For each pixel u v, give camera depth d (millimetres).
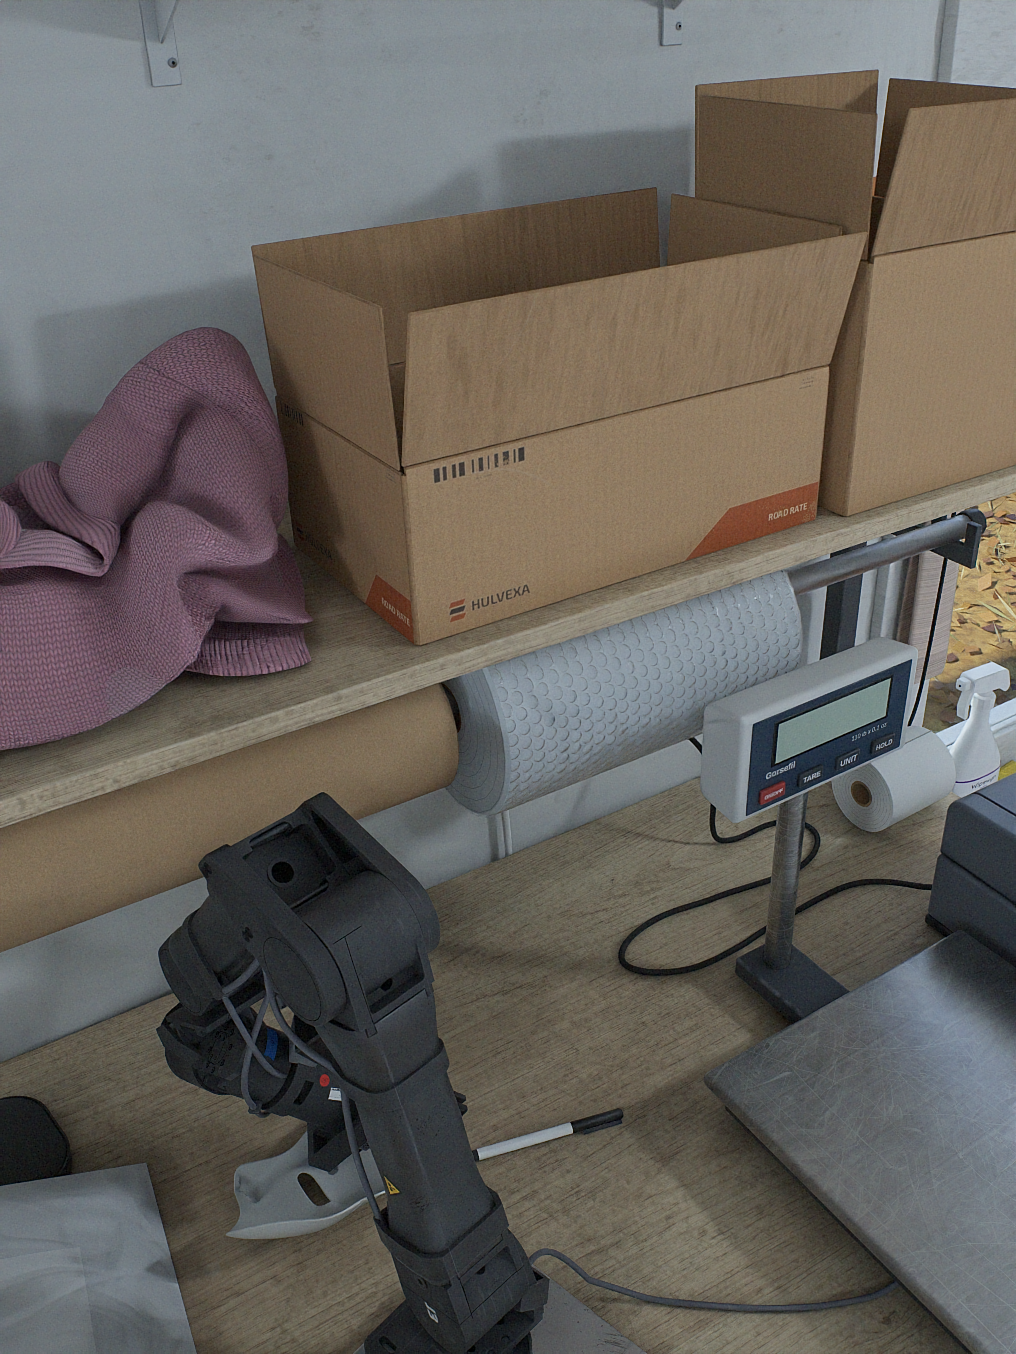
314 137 958
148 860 859
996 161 874
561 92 1051
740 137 940
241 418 815
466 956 1245
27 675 726
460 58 992
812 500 953
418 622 801
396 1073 719
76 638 746
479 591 817
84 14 839
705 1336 891
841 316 876
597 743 1001
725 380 852
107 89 867
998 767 1843
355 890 713
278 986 716
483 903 1314
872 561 1218
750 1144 1036
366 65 955
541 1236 968
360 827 748
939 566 1523
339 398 793
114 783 707
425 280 927
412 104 988
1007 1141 963
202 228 943
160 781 862
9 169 855
